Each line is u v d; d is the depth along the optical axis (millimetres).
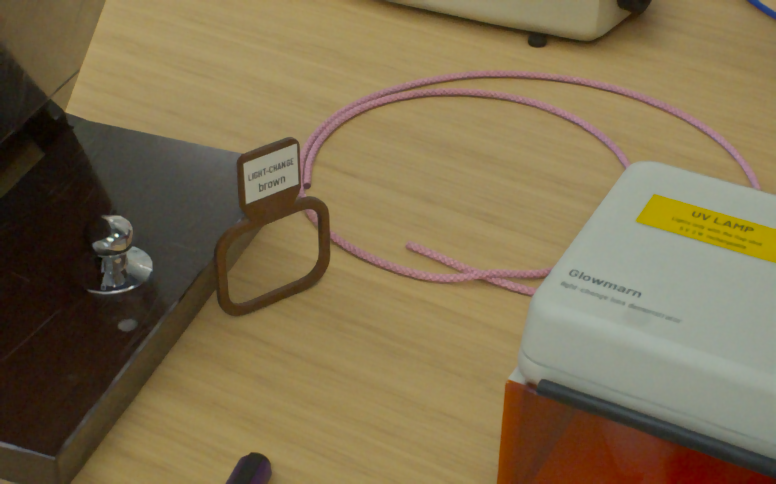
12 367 635
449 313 705
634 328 521
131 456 624
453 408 651
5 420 609
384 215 770
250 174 658
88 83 876
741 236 566
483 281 725
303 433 637
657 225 572
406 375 668
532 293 714
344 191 787
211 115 849
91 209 732
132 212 731
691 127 845
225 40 922
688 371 511
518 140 831
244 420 643
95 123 798
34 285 682
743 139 836
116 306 670
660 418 523
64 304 671
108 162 767
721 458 509
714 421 513
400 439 634
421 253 741
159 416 644
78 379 630
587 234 567
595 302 533
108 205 735
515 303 712
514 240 754
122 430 636
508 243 751
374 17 949
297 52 910
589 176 803
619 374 524
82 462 615
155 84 876
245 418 644
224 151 777
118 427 638
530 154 820
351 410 649
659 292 538
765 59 912
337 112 845
